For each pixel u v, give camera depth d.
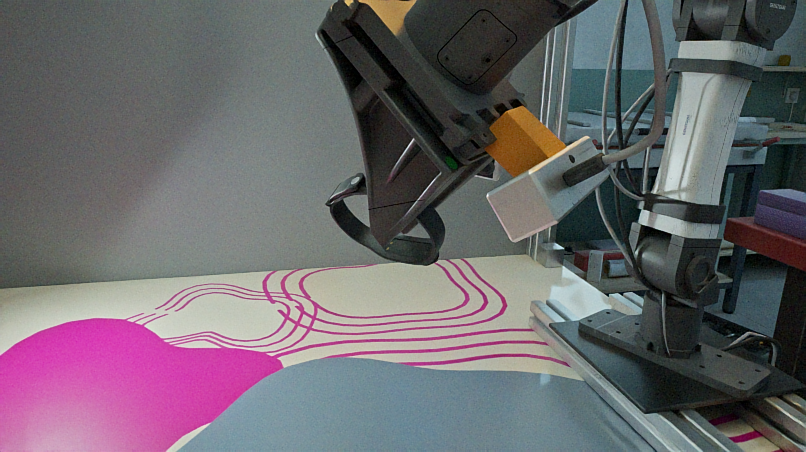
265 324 0.833
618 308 0.841
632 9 3.011
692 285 0.604
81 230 0.942
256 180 0.988
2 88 0.862
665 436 0.574
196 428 0.600
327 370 0.715
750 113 3.364
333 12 0.273
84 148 0.911
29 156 0.895
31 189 0.908
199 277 1.001
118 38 0.880
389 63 0.288
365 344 0.781
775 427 0.594
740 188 3.493
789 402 0.601
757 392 0.601
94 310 0.866
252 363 0.728
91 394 0.655
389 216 0.324
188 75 0.918
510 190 0.250
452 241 1.107
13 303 0.884
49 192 0.916
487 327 0.838
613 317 0.745
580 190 0.273
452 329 0.830
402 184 0.312
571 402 0.659
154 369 0.709
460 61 0.267
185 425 0.605
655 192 0.627
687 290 0.616
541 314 0.802
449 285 0.989
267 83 0.949
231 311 0.872
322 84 0.970
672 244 0.603
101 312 0.860
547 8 0.250
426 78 0.264
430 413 0.634
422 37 0.269
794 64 3.348
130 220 0.956
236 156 0.969
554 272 1.059
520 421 0.623
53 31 0.858
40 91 0.875
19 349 0.750
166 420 0.612
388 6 0.281
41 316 0.843
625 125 2.439
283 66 0.948
